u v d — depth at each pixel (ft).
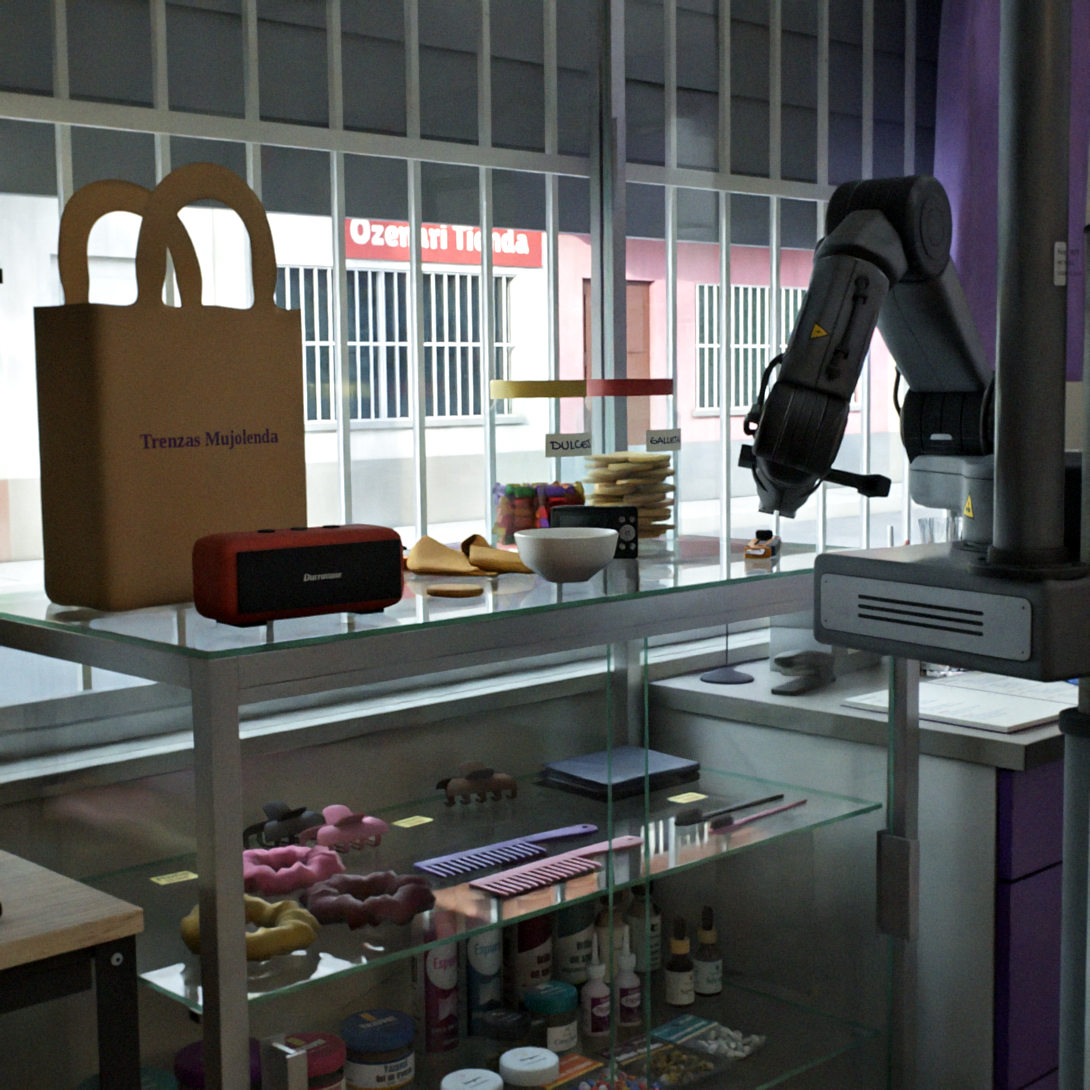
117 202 5.137
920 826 6.270
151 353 4.774
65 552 4.852
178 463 4.857
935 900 6.247
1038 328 4.157
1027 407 4.181
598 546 5.177
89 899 4.040
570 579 5.230
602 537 5.176
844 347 4.444
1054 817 6.200
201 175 4.836
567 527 5.893
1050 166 4.120
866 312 4.534
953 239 8.591
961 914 6.170
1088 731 4.329
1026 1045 6.162
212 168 4.867
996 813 6.044
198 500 4.918
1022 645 4.199
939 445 5.197
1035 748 5.939
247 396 5.035
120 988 3.962
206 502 4.940
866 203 4.728
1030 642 4.179
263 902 4.798
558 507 5.900
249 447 5.051
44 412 4.848
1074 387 9.719
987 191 8.734
